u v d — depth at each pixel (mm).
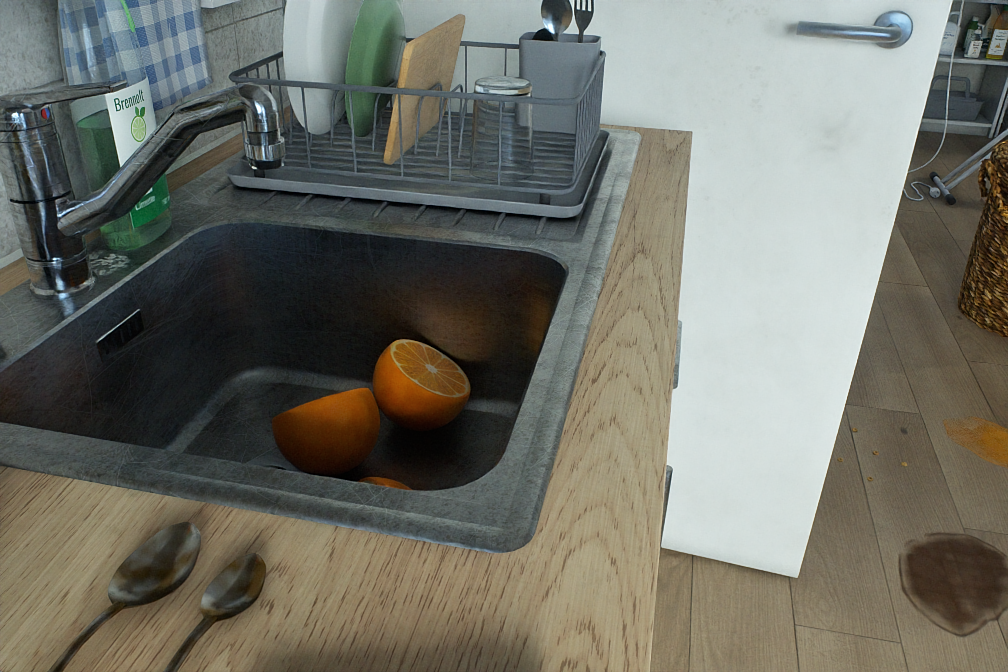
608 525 479
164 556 445
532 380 608
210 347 885
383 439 846
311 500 488
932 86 4564
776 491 1580
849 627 1567
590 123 1004
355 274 870
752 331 1441
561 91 1055
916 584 1663
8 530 467
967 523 1823
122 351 745
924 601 1625
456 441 845
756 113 1270
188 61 899
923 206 3553
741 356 1470
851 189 1279
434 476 796
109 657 394
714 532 1671
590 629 414
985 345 2514
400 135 900
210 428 856
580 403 587
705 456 1592
